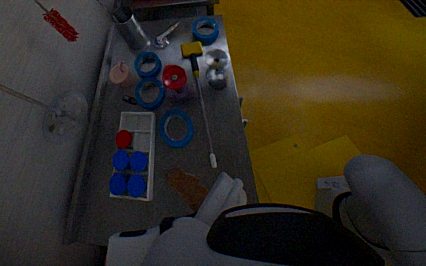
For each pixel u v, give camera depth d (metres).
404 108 1.306
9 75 0.567
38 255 0.587
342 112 1.366
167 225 0.210
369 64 1.501
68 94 0.656
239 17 2.006
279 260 0.129
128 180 0.660
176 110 0.763
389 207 0.388
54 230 0.652
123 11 0.917
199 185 0.633
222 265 0.133
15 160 0.555
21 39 0.617
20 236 0.543
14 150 0.555
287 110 1.445
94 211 0.666
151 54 0.935
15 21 0.605
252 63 1.703
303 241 0.134
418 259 0.351
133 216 0.637
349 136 1.285
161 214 0.625
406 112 1.292
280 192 0.690
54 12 0.614
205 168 0.668
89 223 0.651
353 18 1.737
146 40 1.001
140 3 1.180
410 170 1.139
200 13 1.833
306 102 1.448
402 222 0.373
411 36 1.550
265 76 1.617
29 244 0.565
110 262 0.218
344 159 0.703
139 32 0.922
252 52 1.761
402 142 1.214
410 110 1.293
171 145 0.698
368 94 1.393
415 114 1.276
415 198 0.383
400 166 1.157
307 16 1.846
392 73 1.434
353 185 0.439
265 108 1.484
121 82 0.836
